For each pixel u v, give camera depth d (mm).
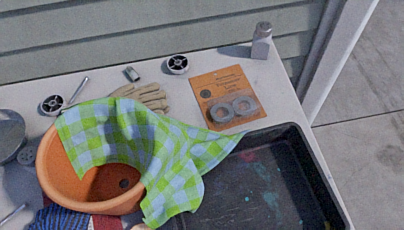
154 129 485
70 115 504
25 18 702
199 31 837
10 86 786
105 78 783
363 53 1737
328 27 899
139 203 524
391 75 1646
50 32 743
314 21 882
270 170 626
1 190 638
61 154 511
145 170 460
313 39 949
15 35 732
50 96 738
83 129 529
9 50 762
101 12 726
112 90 761
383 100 1567
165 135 488
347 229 507
